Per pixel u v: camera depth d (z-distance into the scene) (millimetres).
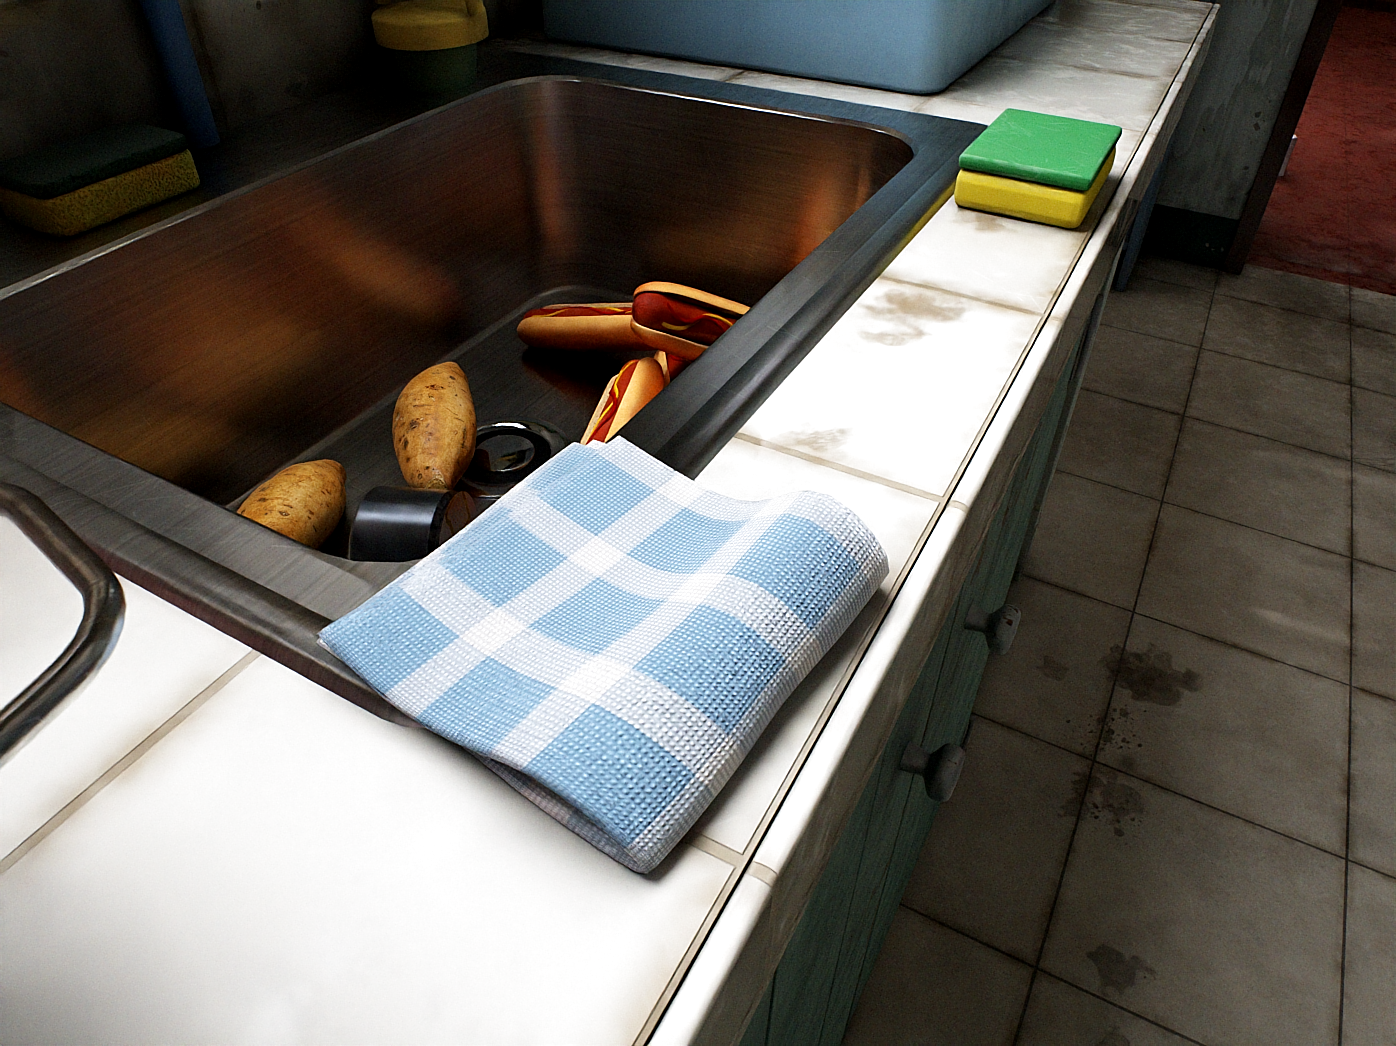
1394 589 1410
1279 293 2184
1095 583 1422
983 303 421
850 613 258
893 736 403
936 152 570
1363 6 4820
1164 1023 926
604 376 692
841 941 502
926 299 424
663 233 736
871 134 615
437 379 591
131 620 269
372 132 600
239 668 255
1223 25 1990
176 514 302
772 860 212
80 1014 183
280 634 259
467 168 678
